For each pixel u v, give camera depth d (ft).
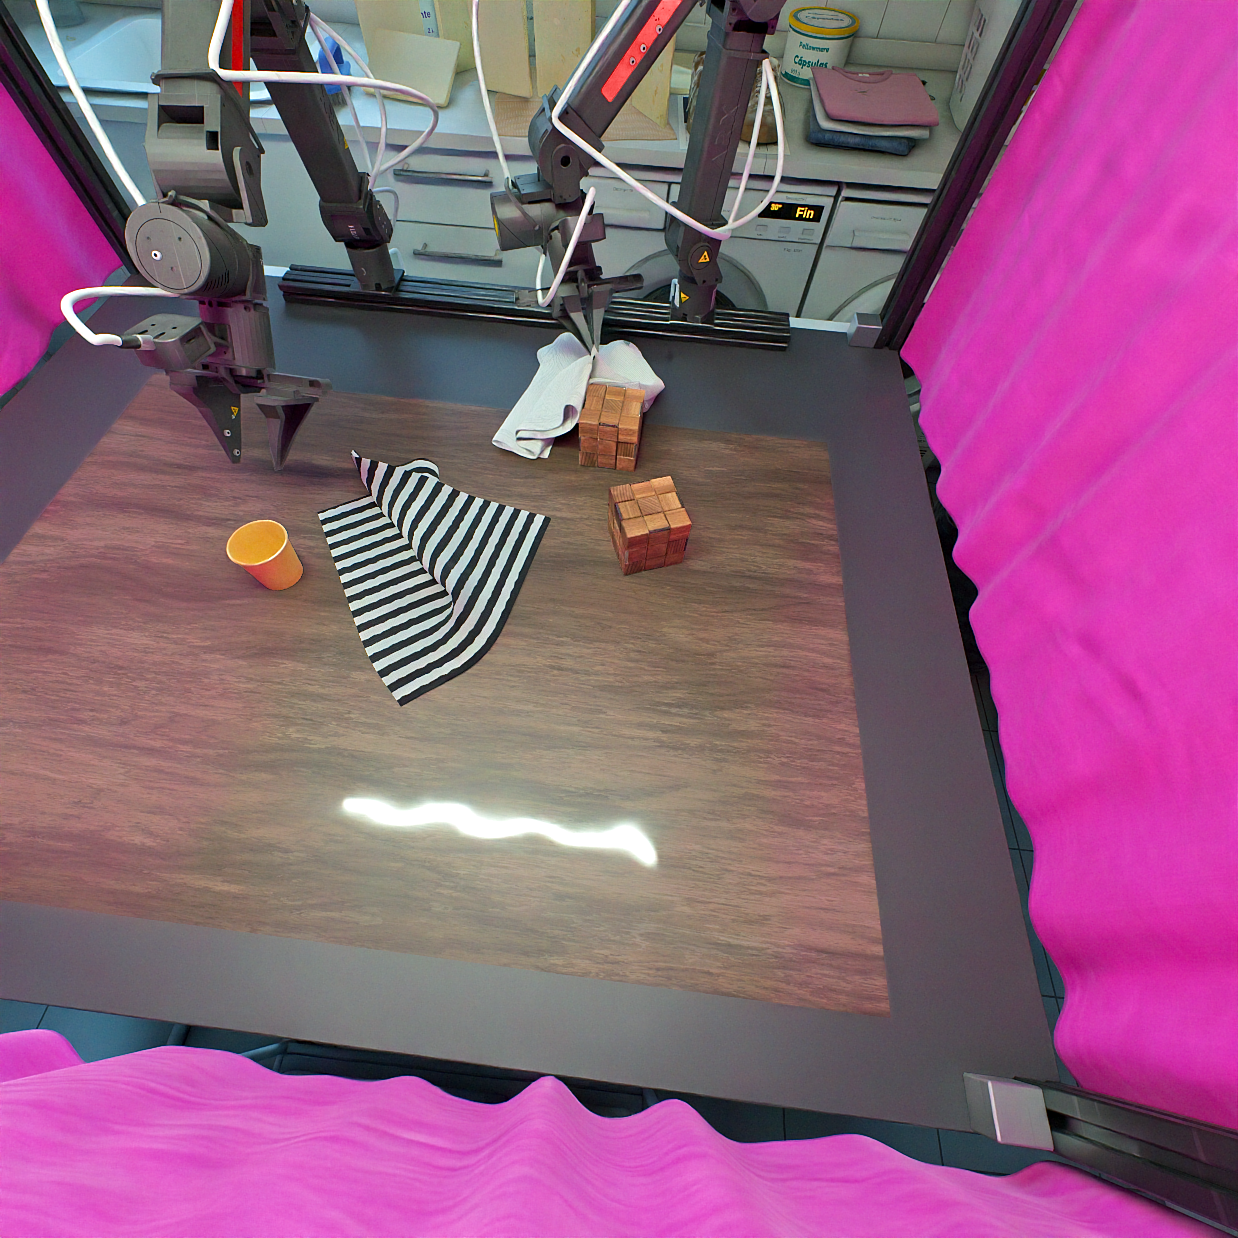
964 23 4.822
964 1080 1.505
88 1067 1.221
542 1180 0.849
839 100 4.068
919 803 1.871
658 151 4.093
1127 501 1.585
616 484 2.527
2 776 1.818
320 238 4.964
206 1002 1.543
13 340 2.692
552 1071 1.493
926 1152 3.643
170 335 1.551
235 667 2.031
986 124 2.246
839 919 1.690
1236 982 1.197
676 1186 0.987
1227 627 1.274
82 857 1.708
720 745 1.945
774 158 4.077
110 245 3.158
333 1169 0.886
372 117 4.200
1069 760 1.664
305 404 1.972
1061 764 1.691
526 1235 0.682
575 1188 0.911
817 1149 1.371
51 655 2.031
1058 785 1.702
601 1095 3.452
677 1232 0.845
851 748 1.955
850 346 3.086
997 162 4.161
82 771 1.834
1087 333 1.806
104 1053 3.759
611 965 1.613
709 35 2.123
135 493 2.413
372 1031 1.523
